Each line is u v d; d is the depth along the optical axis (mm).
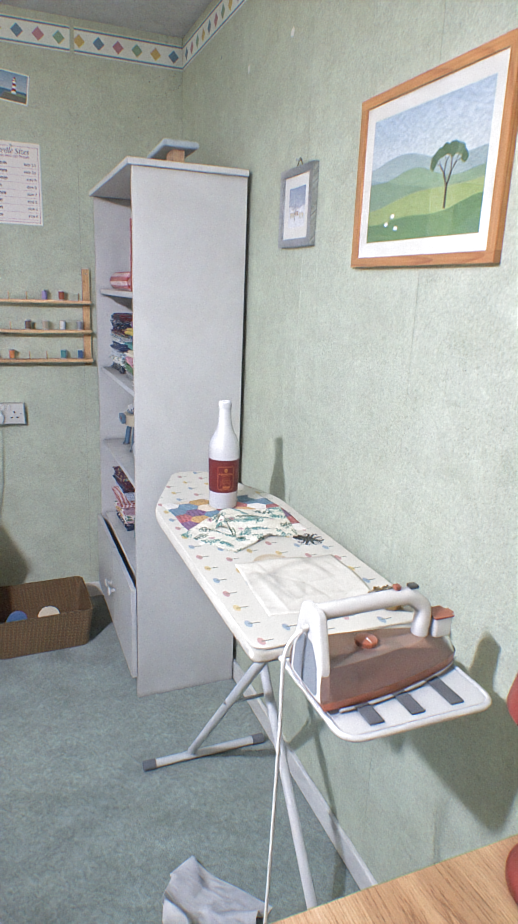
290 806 1489
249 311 2081
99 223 2572
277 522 1555
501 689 1098
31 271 2586
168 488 1828
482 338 1088
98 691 2320
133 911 1511
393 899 774
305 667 933
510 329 1028
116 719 2175
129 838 1709
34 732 2097
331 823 1714
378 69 1324
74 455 2838
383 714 914
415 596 966
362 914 754
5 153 2444
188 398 2080
